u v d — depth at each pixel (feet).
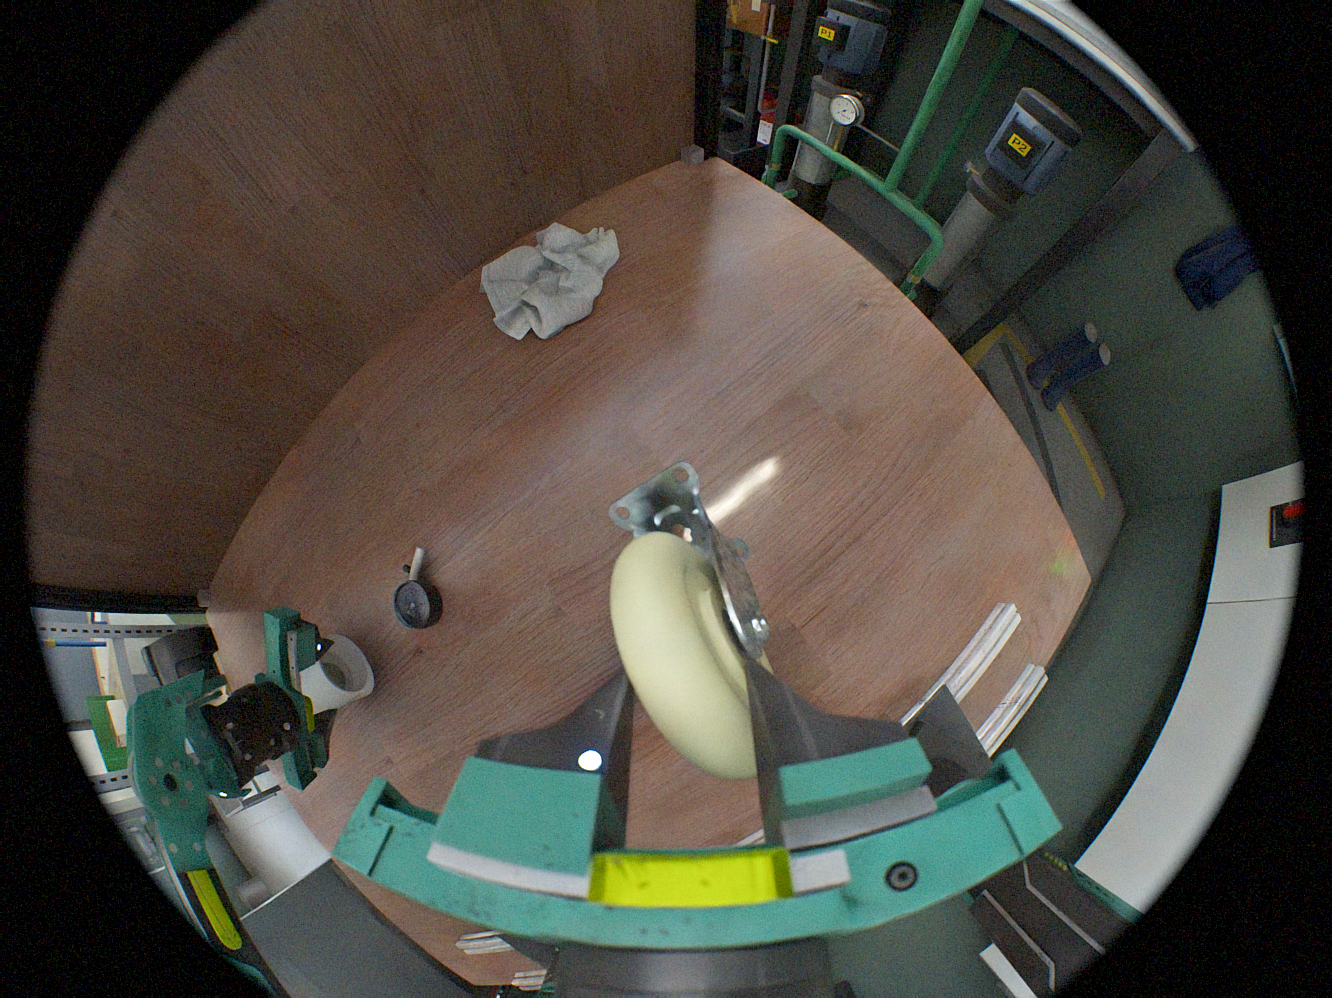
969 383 1.323
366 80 0.430
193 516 0.976
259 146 0.340
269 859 2.517
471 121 0.835
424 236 1.162
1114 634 2.354
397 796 0.237
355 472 1.349
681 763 1.116
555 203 1.464
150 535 0.715
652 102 1.164
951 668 1.102
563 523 1.278
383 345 1.461
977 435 1.280
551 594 1.238
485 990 1.824
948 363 1.342
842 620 1.185
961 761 0.896
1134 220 1.196
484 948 0.809
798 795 0.211
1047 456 3.639
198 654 0.365
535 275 1.395
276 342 0.957
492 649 1.208
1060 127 0.724
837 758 0.235
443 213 1.131
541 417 1.349
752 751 0.370
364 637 1.221
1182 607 1.391
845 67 1.746
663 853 0.211
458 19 0.408
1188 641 1.083
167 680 0.257
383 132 0.650
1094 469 3.559
